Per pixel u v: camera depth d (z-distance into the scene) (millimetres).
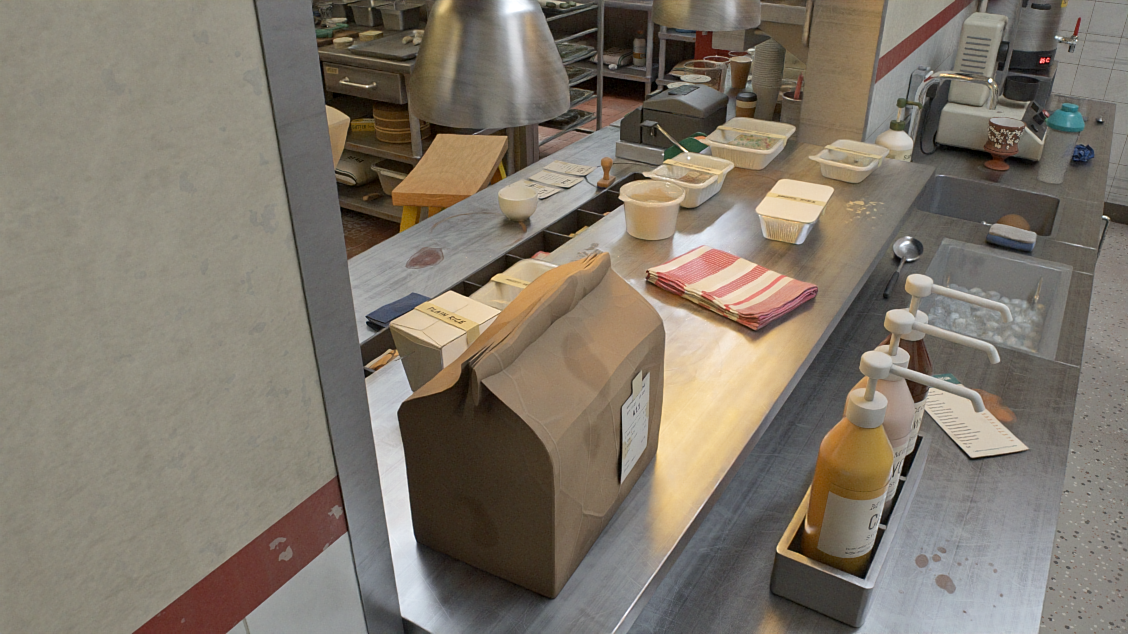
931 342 1515
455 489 815
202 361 518
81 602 486
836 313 1304
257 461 581
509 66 746
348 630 726
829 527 945
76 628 487
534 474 744
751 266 1408
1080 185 2210
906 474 1151
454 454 789
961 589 1014
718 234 1557
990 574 1034
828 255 1480
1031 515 1125
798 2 1967
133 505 501
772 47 2509
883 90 2033
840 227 1586
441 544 859
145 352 481
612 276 915
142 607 526
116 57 420
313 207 561
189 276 494
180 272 488
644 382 887
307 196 554
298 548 641
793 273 1419
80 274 435
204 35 460
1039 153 2322
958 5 2716
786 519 1123
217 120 482
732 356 1194
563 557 799
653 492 948
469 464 787
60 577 470
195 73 461
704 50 3805
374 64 3448
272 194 531
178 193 473
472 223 1978
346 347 626
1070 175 2276
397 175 3828
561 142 5324
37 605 461
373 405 1091
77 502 467
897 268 1751
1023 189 2182
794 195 1579
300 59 519
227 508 568
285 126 523
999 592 1009
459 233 1928
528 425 720
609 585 830
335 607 701
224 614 591
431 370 1049
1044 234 2192
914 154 2415
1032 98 2385
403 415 793
